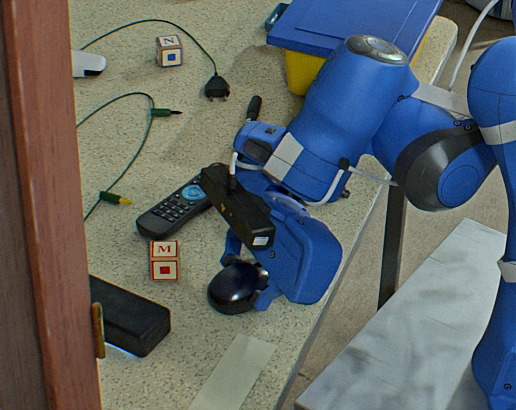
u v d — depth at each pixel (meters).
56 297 0.799
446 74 3.286
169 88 1.771
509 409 1.368
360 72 1.343
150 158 1.636
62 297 0.808
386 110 1.379
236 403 1.316
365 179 1.659
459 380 1.403
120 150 1.641
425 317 1.479
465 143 1.361
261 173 1.442
